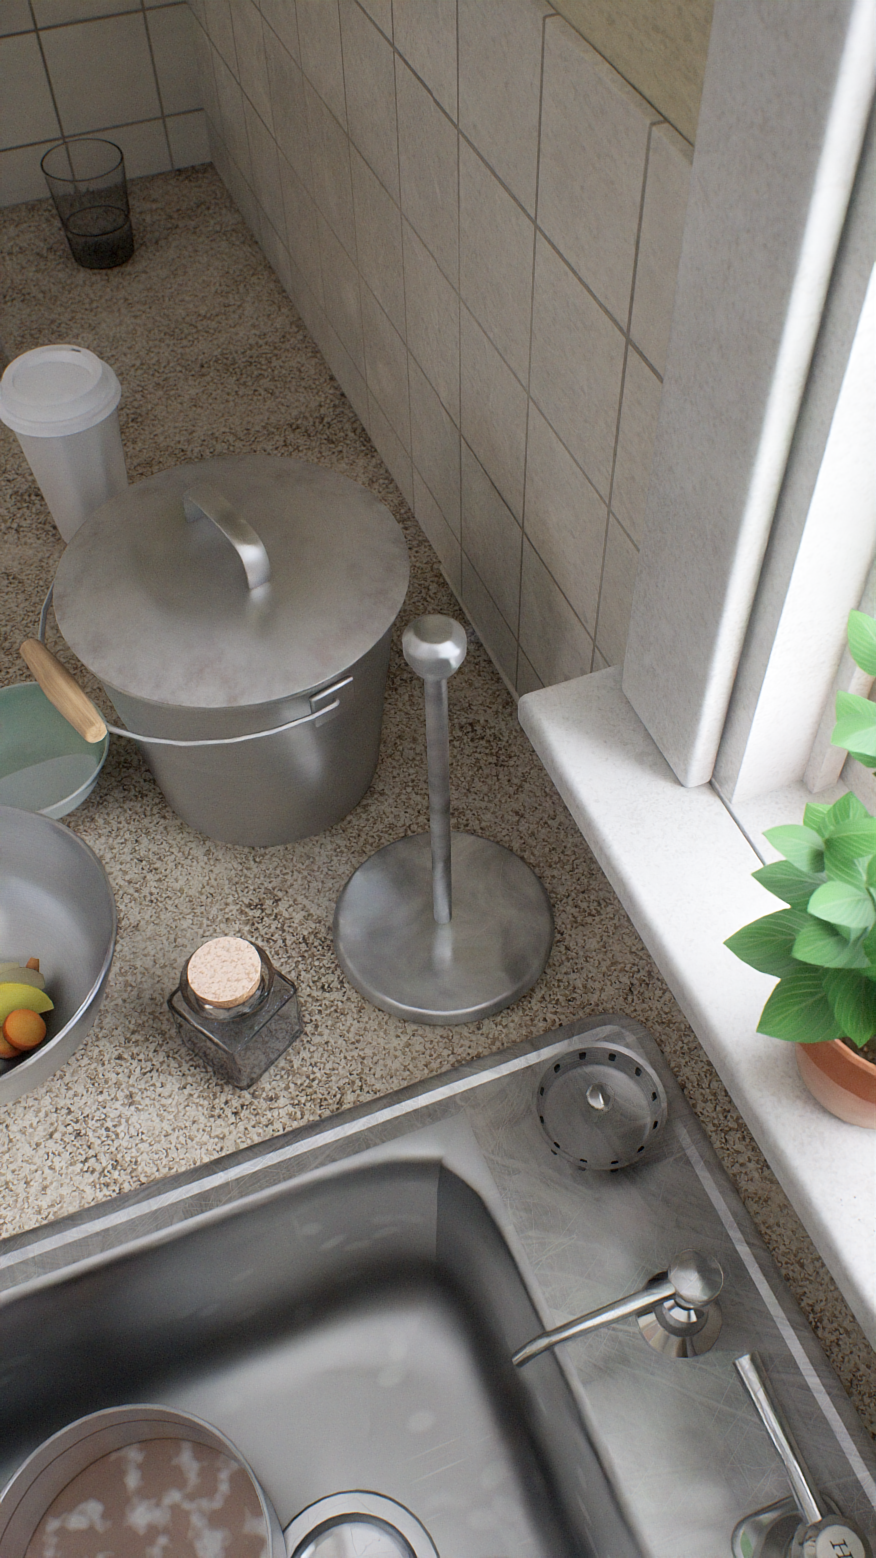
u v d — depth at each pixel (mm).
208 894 910
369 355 1110
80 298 1331
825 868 504
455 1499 865
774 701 664
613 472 712
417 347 977
